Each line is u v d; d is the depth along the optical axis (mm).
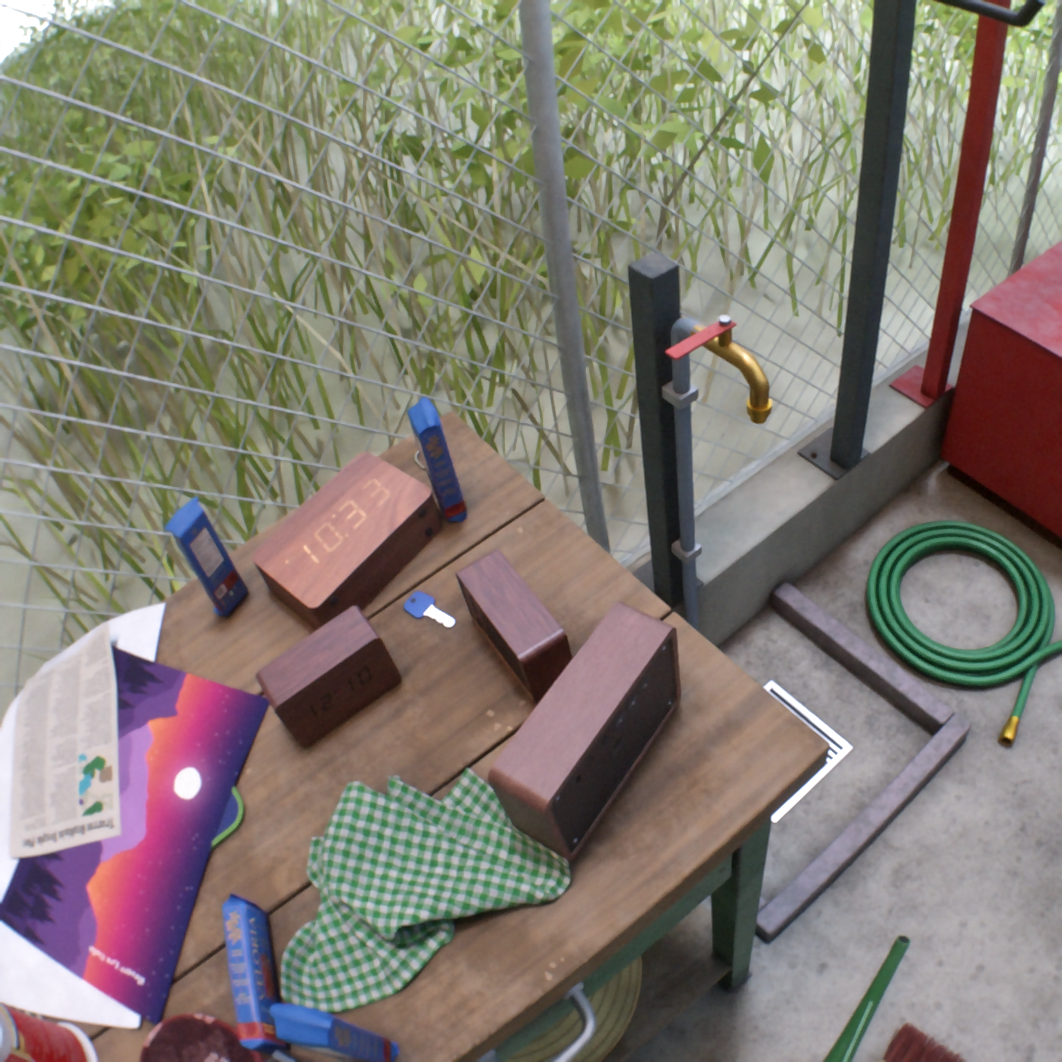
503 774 474
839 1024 1140
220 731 581
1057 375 1516
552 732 494
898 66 1053
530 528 734
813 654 1612
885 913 1267
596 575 701
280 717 546
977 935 1231
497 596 610
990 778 1427
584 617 672
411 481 712
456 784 566
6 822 492
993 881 1295
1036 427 1622
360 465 725
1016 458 1705
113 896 469
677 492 1236
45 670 633
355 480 713
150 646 631
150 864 494
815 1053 1108
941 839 1353
